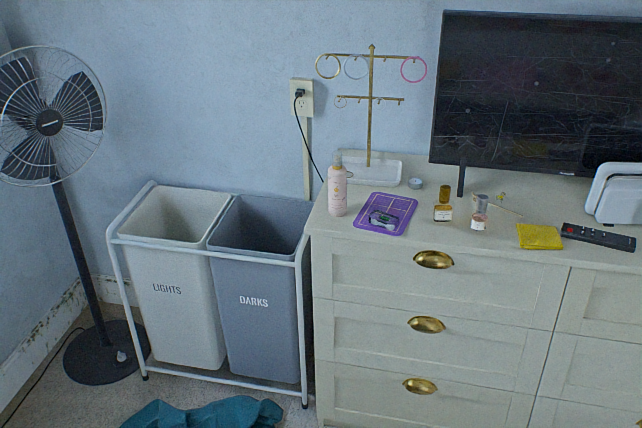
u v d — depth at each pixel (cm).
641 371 158.0
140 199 222.6
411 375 177.2
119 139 209.5
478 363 169.5
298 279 177.0
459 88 155.6
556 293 149.4
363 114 183.6
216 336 207.1
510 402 174.1
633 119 150.2
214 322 203.2
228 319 197.3
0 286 206.1
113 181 220.7
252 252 177.9
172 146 206.1
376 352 176.2
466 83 154.5
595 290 147.3
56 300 237.3
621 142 154.0
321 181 200.4
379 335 172.1
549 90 150.8
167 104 197.3
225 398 206.4
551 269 145.8
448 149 165.8
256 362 206.7
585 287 146.5
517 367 167.0
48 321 231.8
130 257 190.8
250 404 202.8
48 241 228.4
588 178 171.3
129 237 185.8
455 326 162.8
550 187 167.8
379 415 191.3
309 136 192.0
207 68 186.8
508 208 159.6
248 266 181.5
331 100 183.4
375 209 159.9
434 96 158.6
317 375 186.5
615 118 151.0
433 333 162.5
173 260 187.3
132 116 203.0
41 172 182.2
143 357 228.6
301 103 182.4
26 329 221.8
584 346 156.6
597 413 168.7
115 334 236.4
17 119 175.4
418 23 164.9
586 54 144.2
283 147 196.4
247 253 178.6
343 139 189.8
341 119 186.1
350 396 189.7
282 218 205.1
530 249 145.0
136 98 198.7
